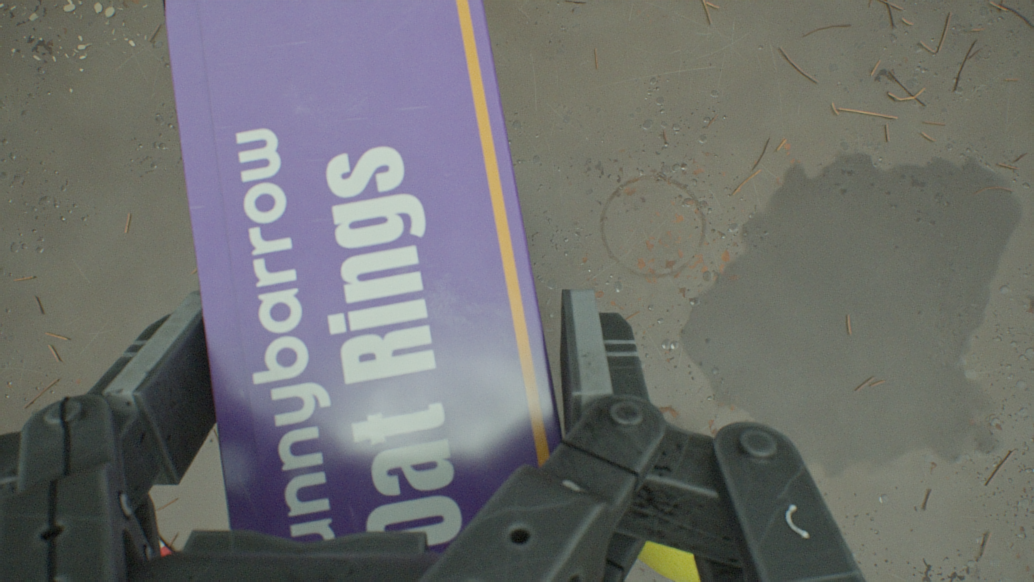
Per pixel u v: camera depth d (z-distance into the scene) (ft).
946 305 1.346
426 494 0.395
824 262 1.359
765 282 1.357
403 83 0.422
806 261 1.360
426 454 0.398
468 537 0.242
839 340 1.342
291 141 0.419
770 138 1.380
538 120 1.400
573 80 1.407
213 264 0.413
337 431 0.400
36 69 1.429
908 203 1.369
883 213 1.368
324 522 0.394
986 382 1.329
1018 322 1.340
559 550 0.237
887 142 1.383
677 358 1.344
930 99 1.391
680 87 1.402
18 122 1.417
